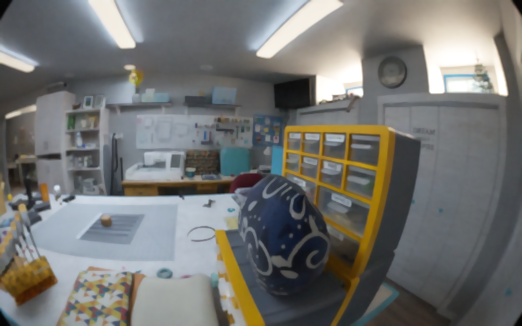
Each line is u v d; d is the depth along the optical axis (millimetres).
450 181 908
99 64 1535
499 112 416
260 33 1426
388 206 231
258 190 279
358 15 917
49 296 153
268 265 194
